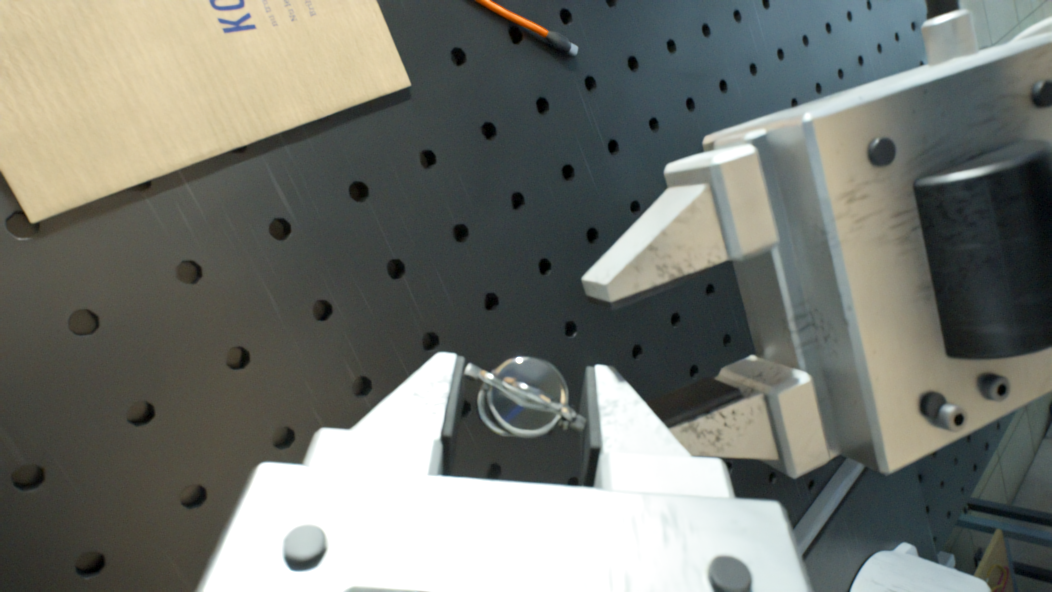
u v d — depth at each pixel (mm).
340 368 386
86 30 308
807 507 680
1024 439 3422
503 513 99
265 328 361
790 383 152
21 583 295
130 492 322
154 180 329
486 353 446
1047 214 135
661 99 551
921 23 849
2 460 292
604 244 511
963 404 153
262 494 99
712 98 591
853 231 140
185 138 334
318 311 391
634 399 141
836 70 719
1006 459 3262
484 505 100
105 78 313
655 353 545
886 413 147
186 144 334
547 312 478
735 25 612
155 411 329
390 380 405
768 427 154
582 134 498
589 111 503
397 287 408
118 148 316
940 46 163
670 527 99
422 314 418
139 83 321
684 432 150
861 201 140
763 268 158
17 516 295
